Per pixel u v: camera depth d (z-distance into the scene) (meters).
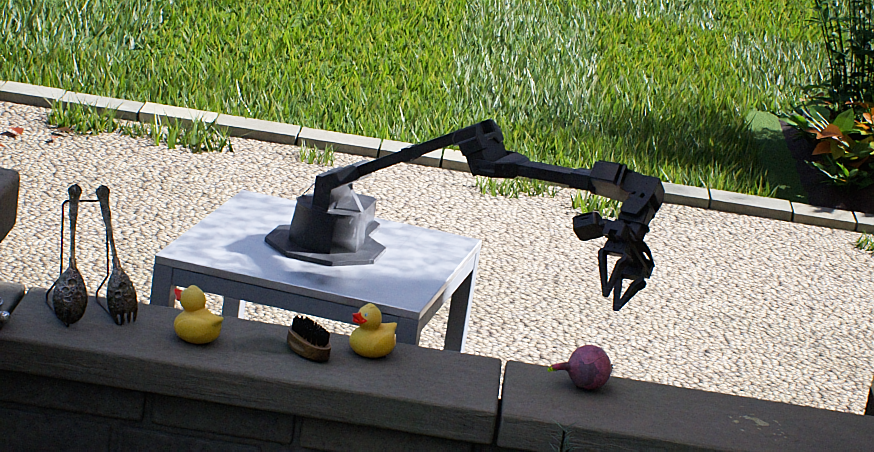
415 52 7.948
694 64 8.491
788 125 7.376
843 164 7.029
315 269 4.052
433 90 7.498
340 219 4.106
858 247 6.487
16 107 6.625
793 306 5.883
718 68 8.335
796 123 7.026
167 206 5.933
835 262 6.313
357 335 3.754
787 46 9.054
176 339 3.724
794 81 8.355
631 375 5.223
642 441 3.619
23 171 6.044
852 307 5.946
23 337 3.636
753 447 3.633
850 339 5.694
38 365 3.641
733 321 5.697
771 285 6.027
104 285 5.293
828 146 6.990
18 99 6.670
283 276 3.991
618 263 3.784
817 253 6.371
